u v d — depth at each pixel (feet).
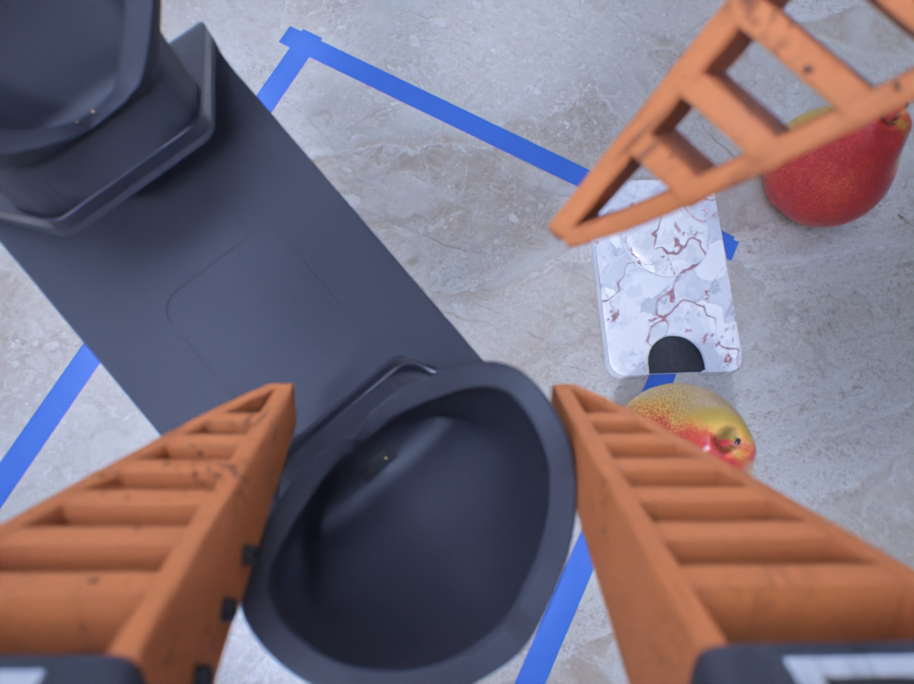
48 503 0.285
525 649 1.126
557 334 1.276
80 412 1.175
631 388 1.258
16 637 0.236
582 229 0.309
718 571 0.247
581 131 1.397
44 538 0.261
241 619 1.107
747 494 0.304
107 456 1.159
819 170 1.206
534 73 1.426
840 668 0.200
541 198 1.349
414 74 1.404
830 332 1.318
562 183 1.362
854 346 1.313
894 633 0.250
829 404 1.278
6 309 1.213
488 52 1.432
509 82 1.416
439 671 0.345
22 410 1.169
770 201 1.343
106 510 0.288
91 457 1.157
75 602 0.231
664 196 0.281
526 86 1.416
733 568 0.248
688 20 1.491
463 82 1.408
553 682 1.115
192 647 0.247
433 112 1.382
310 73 1.387
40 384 1.183
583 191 0.302
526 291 1.295
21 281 1.229
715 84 0.254
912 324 1.335
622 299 1.269
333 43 1.410
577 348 1.272
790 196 1.268
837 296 1.339
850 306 1.335
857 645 0.210
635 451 0.358
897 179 1.421
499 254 1.311
